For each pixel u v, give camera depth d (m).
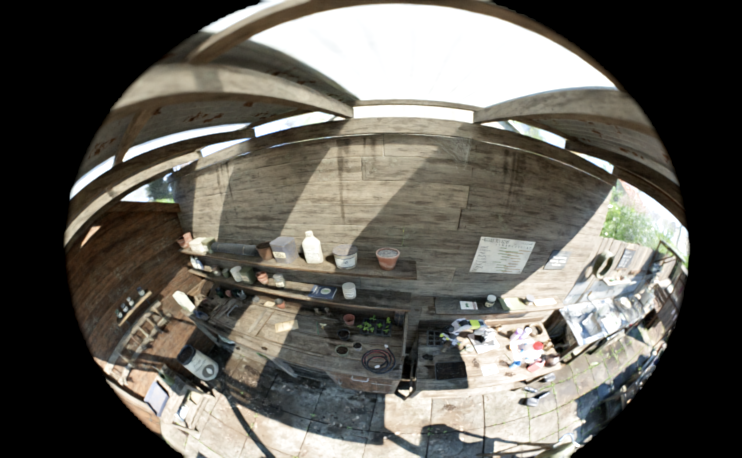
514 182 0.808
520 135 0.624
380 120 0.722
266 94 0.212
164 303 1.096
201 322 1.217
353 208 1.043
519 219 0.915
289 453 0.564
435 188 0.915
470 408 1.125
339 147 0.858
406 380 1.590
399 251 1.156
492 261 1.091
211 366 1.260
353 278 1.334
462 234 1.033
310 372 1.550
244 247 1.173
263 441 0.627
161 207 0.995
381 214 1.041
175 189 1.118
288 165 0.939
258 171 0.974
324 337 1.308
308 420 1.048
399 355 1.151
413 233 1.078
